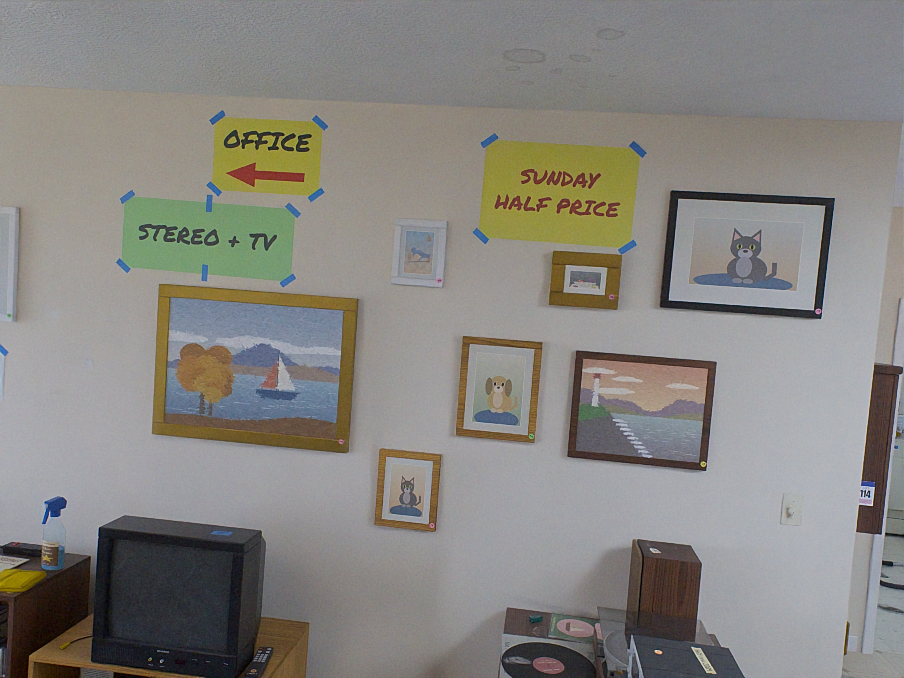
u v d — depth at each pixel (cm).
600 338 259.0
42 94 281.0
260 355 272.8
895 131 243.1
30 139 282.6
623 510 261.3
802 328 250.1
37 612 253.7
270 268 273.2
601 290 255.4
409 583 273.0
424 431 269.1
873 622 414.4
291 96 265.2
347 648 277.5
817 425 251.2
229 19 194.1
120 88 273.6
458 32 190.4
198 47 219.0
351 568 275.6
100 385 284.6
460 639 271.6
